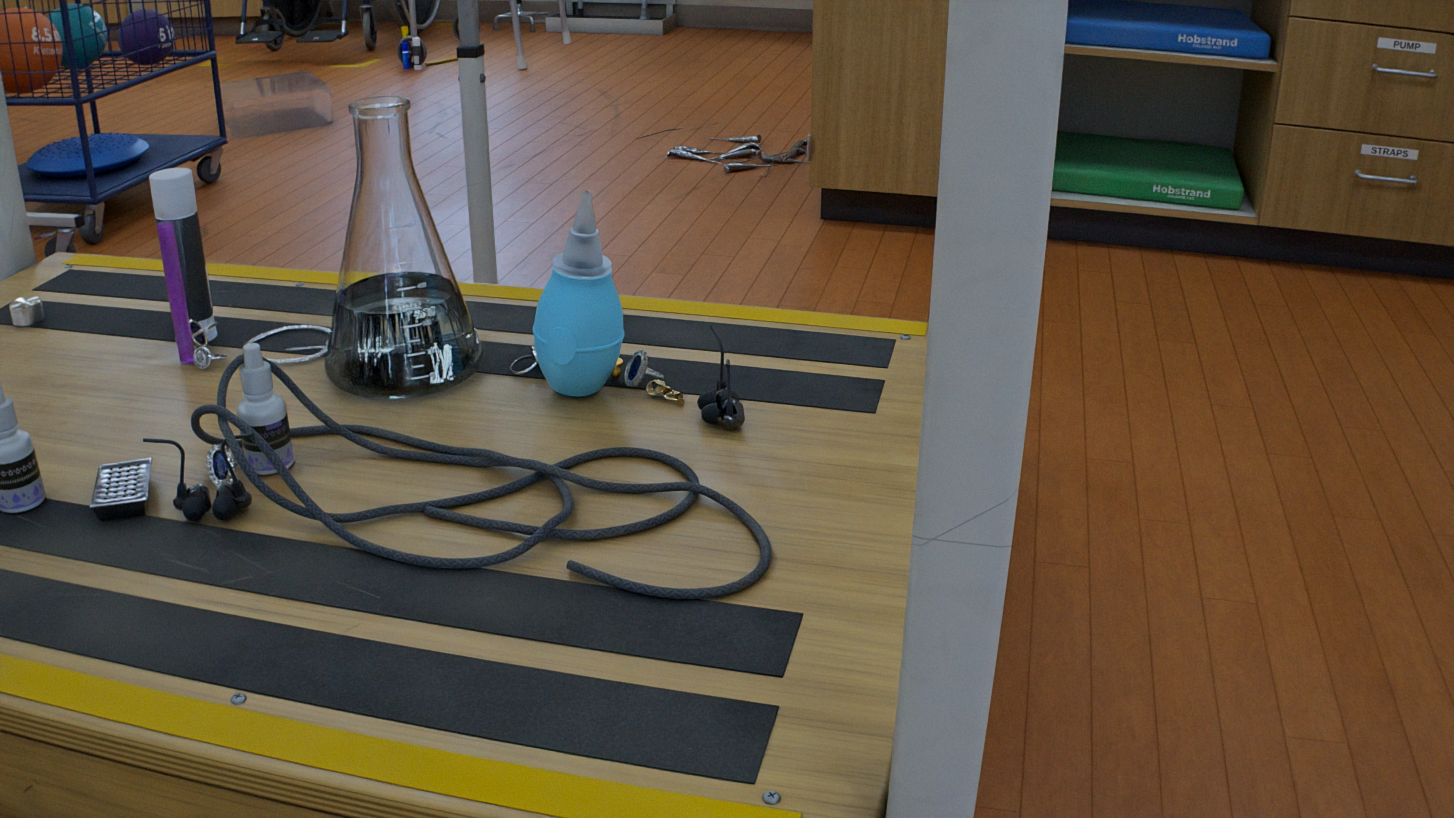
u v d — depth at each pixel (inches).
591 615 23.65
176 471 28.56
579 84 182.30
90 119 170.59
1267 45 107.12
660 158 144.86
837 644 22.91
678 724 20.87
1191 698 58.65
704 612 23.75
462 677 21.93
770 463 29.03
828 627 23.38
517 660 22.45
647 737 20.57
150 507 27.08
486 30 226.99
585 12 231.05
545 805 19.13
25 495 26.55
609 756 20.15
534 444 29.84
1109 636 63.27
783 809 19.12
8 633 22.69
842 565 25.25
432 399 32.02
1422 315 103.48
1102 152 121.96
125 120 169.00
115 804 21.28
